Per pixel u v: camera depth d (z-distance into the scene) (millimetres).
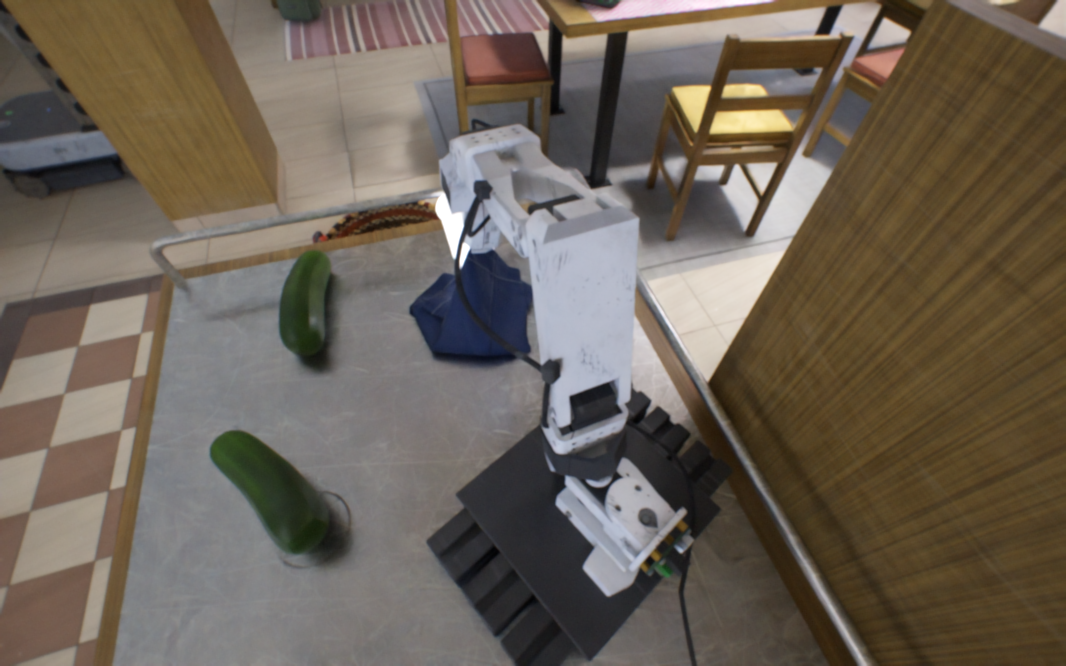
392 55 3104
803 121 1704
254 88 2830
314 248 644
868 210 290
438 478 461
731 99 1619
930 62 239
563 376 283
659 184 2351
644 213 2221
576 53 3170
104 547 1344
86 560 1324
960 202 241
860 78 2120
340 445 479
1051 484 232
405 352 546
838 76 3039
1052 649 249
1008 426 244
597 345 279
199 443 477
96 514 1396
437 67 3021
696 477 432
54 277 1931
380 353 545
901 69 253
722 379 490
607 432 336
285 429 488
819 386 363
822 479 384
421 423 495
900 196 269
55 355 1713
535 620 358
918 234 265
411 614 394
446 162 375
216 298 588
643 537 318
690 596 406
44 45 1453
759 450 457
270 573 410
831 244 322
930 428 285
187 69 1608
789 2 1822
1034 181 211
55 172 2145
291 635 384
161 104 1663
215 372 526
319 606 396
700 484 421
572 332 265
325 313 577
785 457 422
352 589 404
